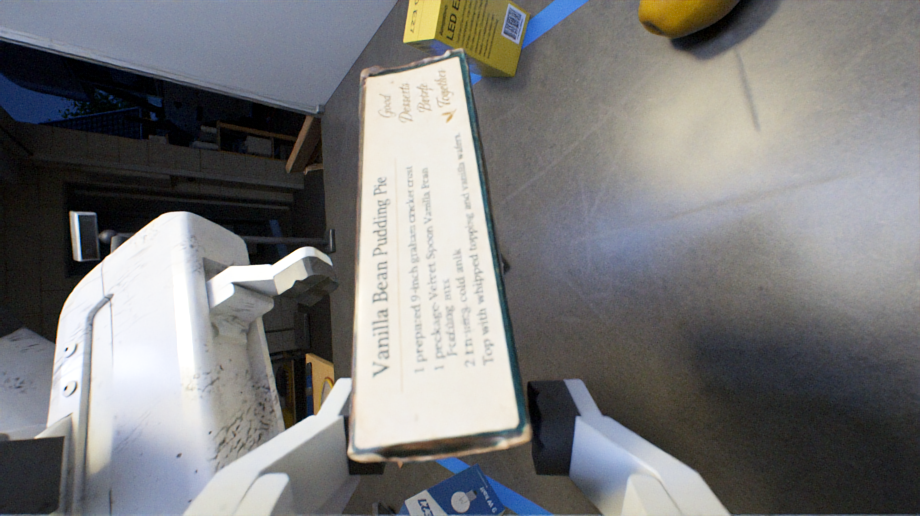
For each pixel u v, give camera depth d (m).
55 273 3.255
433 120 0.094
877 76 0.194
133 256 0.152
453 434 0.060
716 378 0.257
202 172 3.577
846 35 0.203
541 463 0.084
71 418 0.127
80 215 0.619
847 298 0.205
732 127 0.246
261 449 0.068
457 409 0.061
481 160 0.085
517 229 0.407
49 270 3.233
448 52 0.106
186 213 0.157
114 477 0.112
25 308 3.129
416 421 0.061
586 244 0.338
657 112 0.284
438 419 0.061
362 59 0.738
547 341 0.378
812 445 0.219
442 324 0.068
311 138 1.234
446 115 0.094
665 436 0.286
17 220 3.130
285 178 4.073
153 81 4.470
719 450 0.257
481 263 0.073
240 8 0.606
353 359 0.068
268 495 0.058
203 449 0.107
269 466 0.064
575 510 0.356
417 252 0.076
